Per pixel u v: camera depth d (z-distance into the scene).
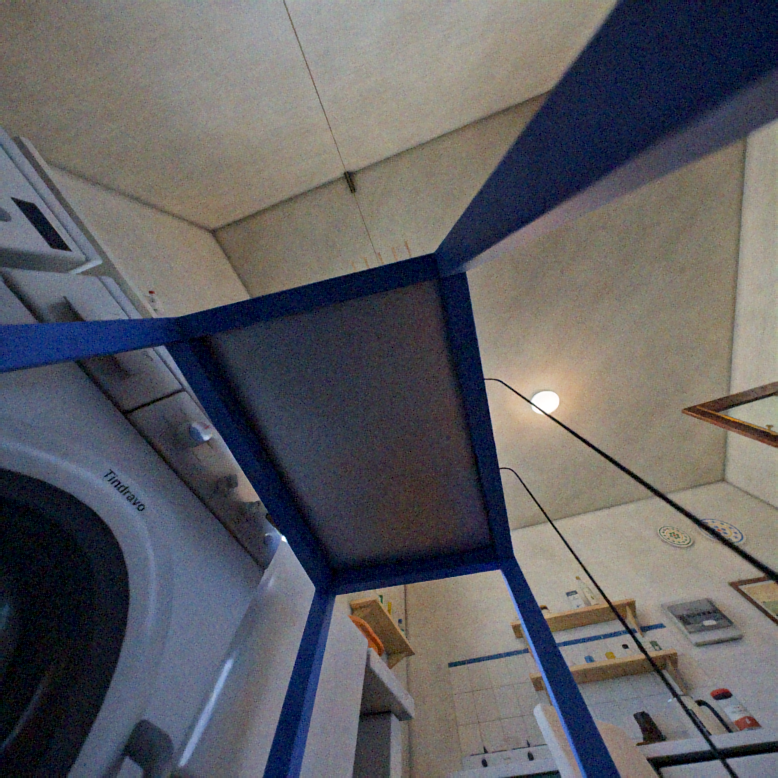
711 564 2.110
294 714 0.381
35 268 0.350
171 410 0.409
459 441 0.461
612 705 1.635
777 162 1.590
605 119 0.067
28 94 0.750
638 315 2.072
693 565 2.140
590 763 0.290
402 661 2.097
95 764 0.201
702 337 2.142
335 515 0.522
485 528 0.539
